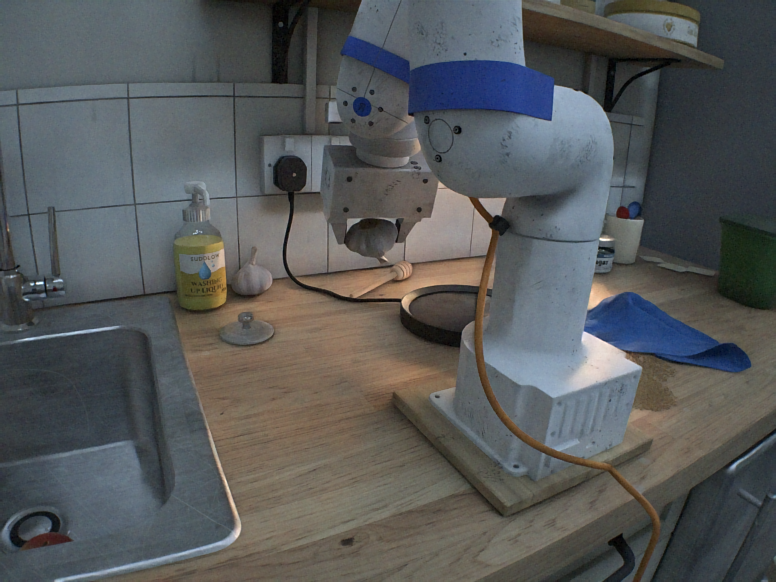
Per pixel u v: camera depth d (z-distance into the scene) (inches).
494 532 13.26
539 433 14.12
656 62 38.08
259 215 30.69
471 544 12.84
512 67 10.23
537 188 12.75
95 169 25.39
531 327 15.15
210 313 26.89
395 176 20.96
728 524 21.87
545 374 14.73
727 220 31.75
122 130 25.41
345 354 23.12
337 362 22.36
